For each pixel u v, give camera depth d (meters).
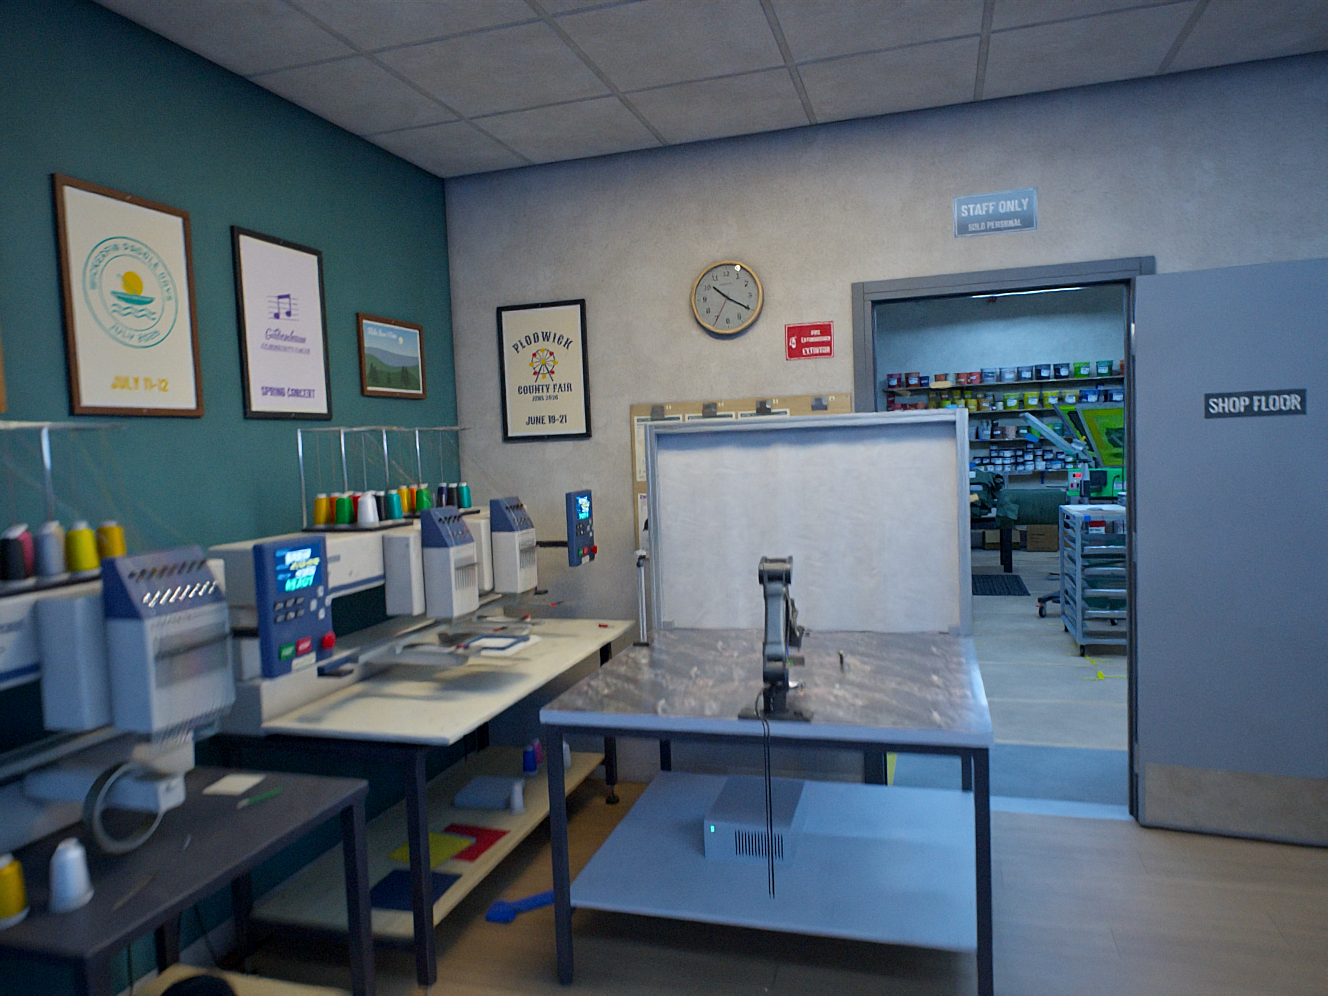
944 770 3.993
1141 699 3.310
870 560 3.272
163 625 1.771
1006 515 8.269
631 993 2.466
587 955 2.659
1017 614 7.268
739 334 3.725
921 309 11.587
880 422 3.175
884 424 3.224
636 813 3.109
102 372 2.374
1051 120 3.321
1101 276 3.300
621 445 3.914
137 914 1.557
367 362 3.480
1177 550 3.228
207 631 1.877
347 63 2.819
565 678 4.077
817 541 3.326
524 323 3.998
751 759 3.846
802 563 3.356
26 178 2.194
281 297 3.030
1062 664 5.683
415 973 2.604
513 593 3.279
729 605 3.430
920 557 3.225
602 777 4.054
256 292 2.919
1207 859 3.084
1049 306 11.139
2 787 1.725
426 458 3.882
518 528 3.283
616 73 2.980
